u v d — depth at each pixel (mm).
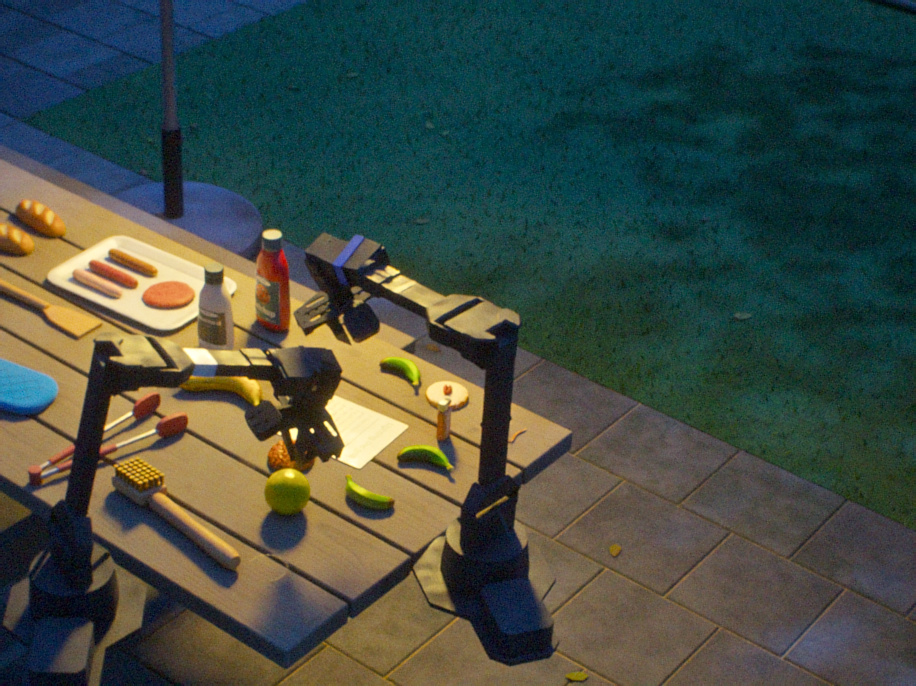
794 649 3707
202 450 2915
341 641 3656
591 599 3805
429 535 2766
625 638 3709
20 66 5897
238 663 3583
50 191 3621
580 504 4076
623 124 5703
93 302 3274
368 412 3025
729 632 3740
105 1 6391
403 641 3666
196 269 3364
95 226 3509
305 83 5872
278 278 3147
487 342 2420
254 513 2787
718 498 4120
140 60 5975
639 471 4192
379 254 2574
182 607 3713
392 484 2867
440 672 3597
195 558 2690
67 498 2470
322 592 2642
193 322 3234
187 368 2394
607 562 3909
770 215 5255
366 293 2701
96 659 2482
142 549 2701
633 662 3649
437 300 2501
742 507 4097
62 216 3536
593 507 4074
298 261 4911
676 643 3704
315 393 2593
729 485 4164
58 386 3045
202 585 2640
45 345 3148
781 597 3843
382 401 3058
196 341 3183
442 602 2623
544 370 4525
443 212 5168
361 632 3681
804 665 3668
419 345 4588
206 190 5067
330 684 3549
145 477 2772
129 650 3606
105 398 2372
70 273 3347
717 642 3713
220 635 3649
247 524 2764
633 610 3783
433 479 2884
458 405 3049
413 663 3614
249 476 2864
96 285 3292
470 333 2410
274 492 2743
